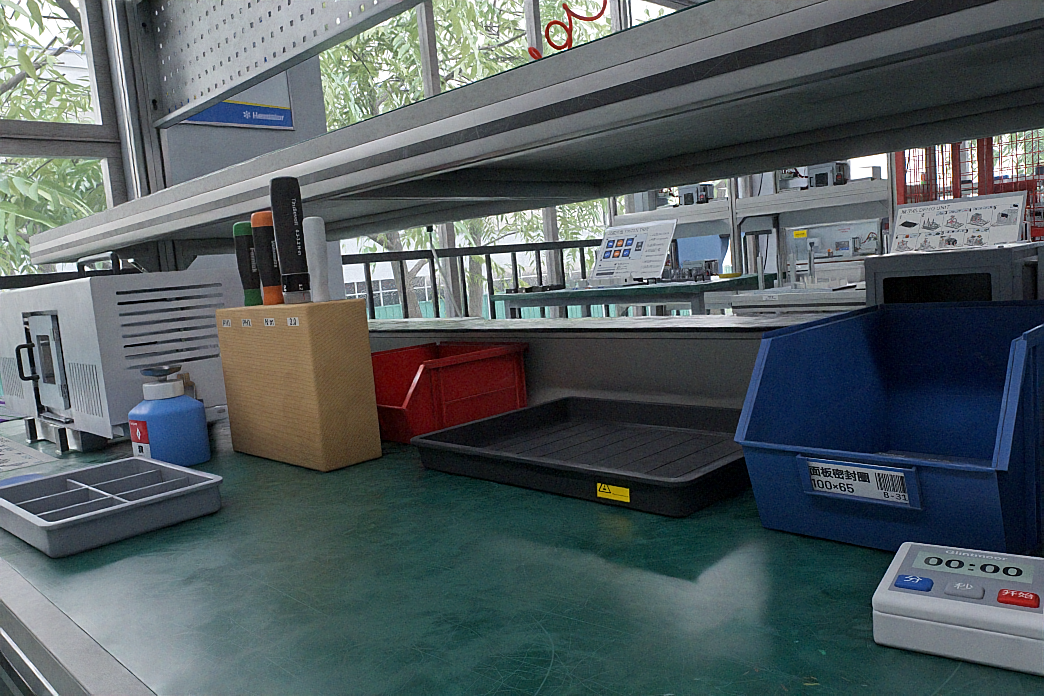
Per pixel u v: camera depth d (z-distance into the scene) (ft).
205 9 5.550
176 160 9.552
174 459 2.711
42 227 28.768
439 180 3.425
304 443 2.563
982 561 1.220
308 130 10.787
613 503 1.897
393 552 1.725
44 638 1.438
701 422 2.517
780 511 1.609
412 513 1.995
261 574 1.663
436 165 2.385
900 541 1.451
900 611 1.125
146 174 6.254
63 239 5.152
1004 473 1.272
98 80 9.580
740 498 1.883
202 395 3.064
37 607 1.591
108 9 9.457
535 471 2.066
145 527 2.018
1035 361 1.390
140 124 6.216
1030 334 1.349
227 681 1.220
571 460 2.331
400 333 3.779
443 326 3.739
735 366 2.516
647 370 2.766
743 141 3.440
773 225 13.959
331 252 11.056
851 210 12.763
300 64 10.694
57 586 1.700
